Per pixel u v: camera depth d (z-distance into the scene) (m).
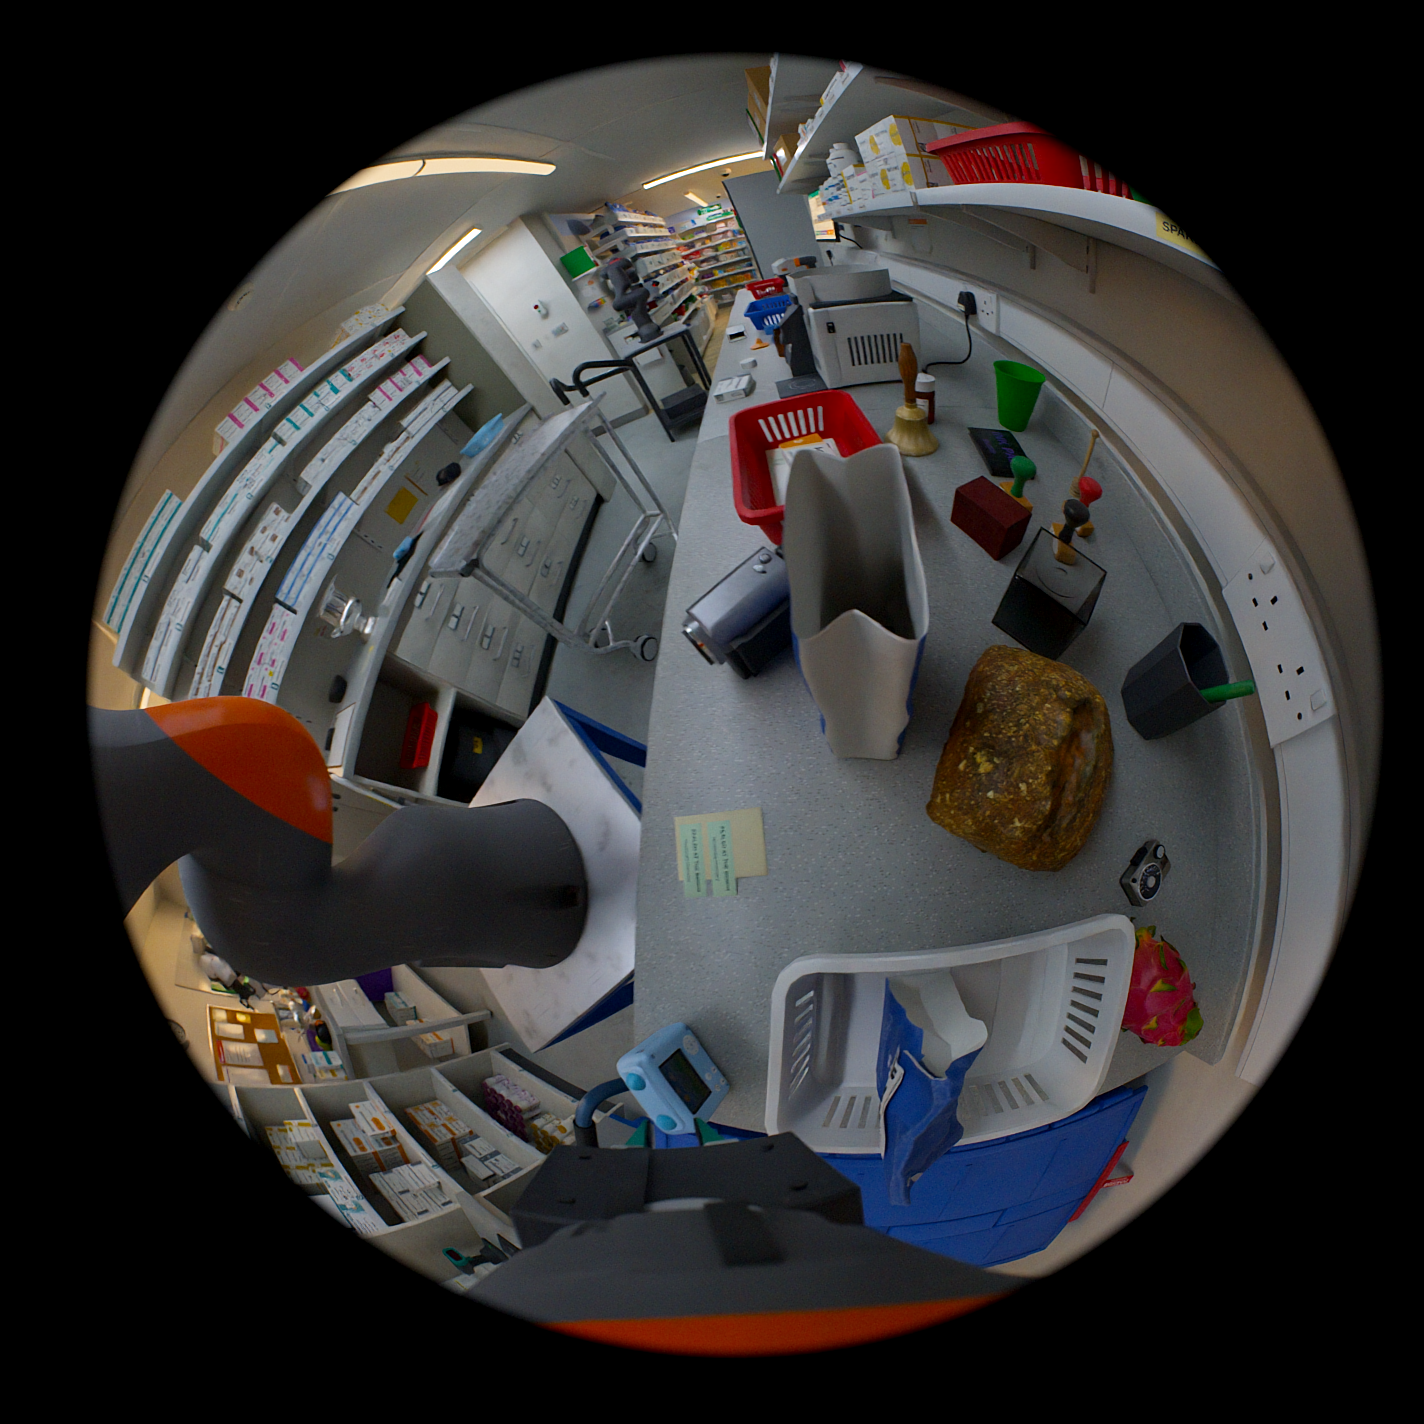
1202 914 0.114
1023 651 0.230
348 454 0.695
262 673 0.527
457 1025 1.002
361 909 0.171
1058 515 0.308
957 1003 0.163
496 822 0.354
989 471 0.354
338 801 1.355
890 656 0.145
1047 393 0.309
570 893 0.383
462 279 0.650
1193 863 0.142
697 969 0.281
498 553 1.408
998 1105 0.138
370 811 1.580
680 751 0.361
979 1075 0.161
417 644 1.037
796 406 0.423
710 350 3.106
